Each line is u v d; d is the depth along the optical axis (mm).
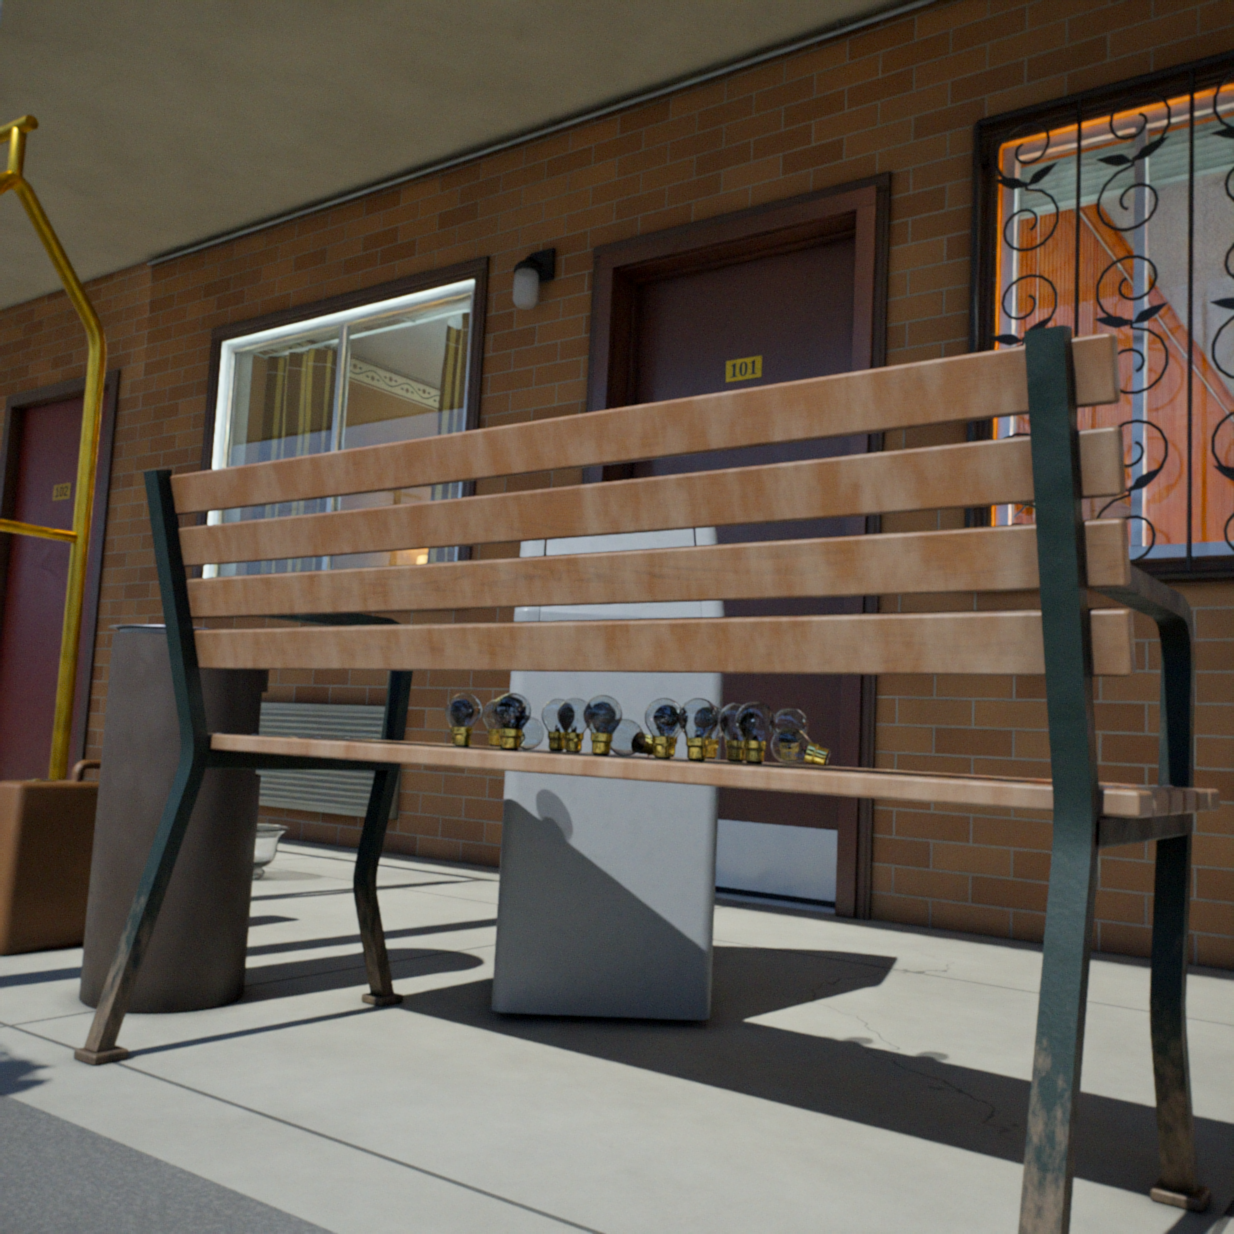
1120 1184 1302
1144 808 985
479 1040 1764
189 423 5358
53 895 2285
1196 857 2776
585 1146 1332
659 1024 1918
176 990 1842
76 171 4805
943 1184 1272
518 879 1901
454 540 1366
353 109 4208
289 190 4871
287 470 1515
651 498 1200
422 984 2131
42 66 4041
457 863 4093
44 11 3725
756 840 3581
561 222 4164
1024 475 982
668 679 1944
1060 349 932
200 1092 1460
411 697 4345
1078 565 951
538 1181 1222
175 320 5511
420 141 4411
